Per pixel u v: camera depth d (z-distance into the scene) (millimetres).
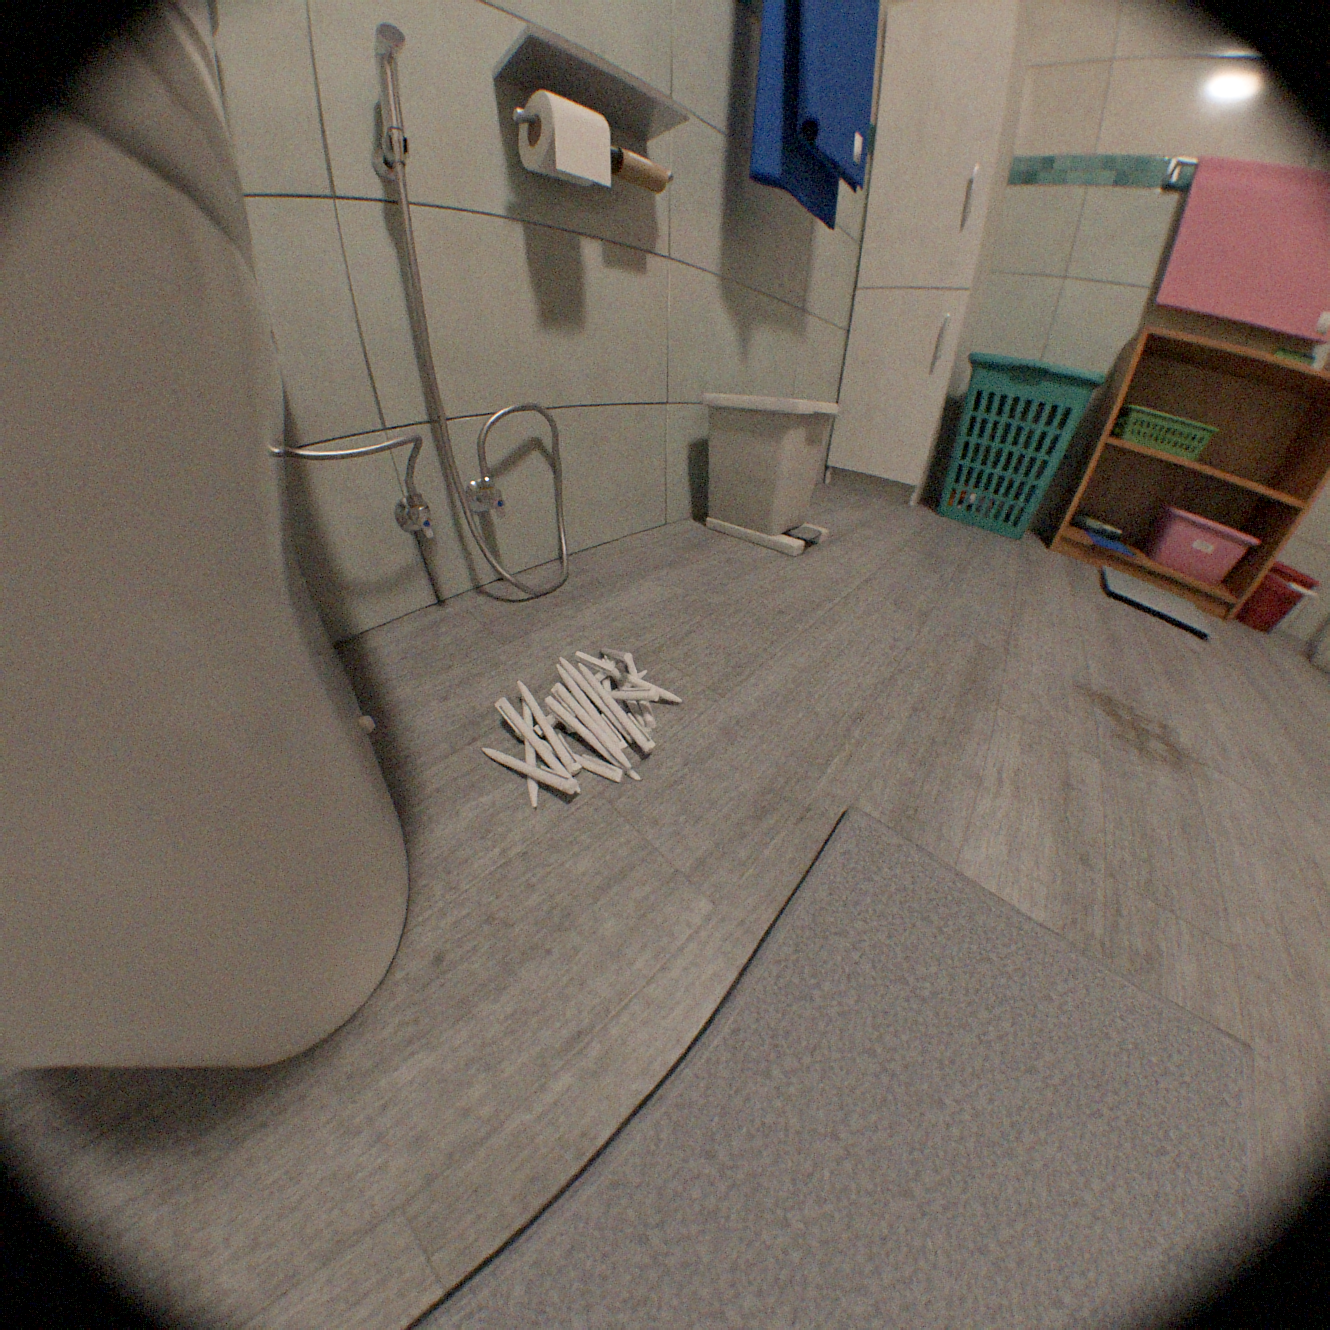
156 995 80
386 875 233
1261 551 626
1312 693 458
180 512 76
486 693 460
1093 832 296
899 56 581
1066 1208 97
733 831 324
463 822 320
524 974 228
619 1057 191
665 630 581
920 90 614
